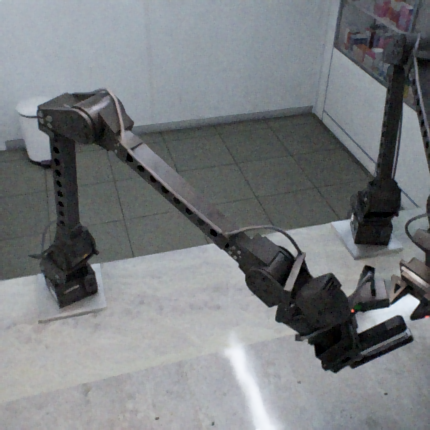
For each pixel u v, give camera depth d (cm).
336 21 353.1
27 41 308.6
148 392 106.7
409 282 93.1
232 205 307.8
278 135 377.2
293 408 105.5
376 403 107.3
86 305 122.7
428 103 106.4
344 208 311.0
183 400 105.7
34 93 328.3
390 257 143.5
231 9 337.8
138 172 86.9
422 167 290.2
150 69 343.7
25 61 315.0
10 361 111.1
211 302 127.2
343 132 369.3
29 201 301.3
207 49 348.7
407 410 106.4
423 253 145.5
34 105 313.2
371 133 334.5
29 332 117.4
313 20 361.6
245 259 84.2
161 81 351.5
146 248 274.4
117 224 288.8
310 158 354.2
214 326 121.4
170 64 346.4
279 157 353.3
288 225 295.5
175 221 293.4
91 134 84.3
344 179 335.8
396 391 109.8
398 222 156.1
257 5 341.9
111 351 114.4
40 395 105.0
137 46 332.0
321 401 107.1
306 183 330.0
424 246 84.8
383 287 82.3
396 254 144.6
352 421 103.9
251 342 118.2
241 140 368.9
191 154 350.8
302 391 108.7
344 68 353.2
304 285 83.2
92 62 328.6
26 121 312.9
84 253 115.2
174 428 100.9
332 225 151.7
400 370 114.0
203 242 280.4
